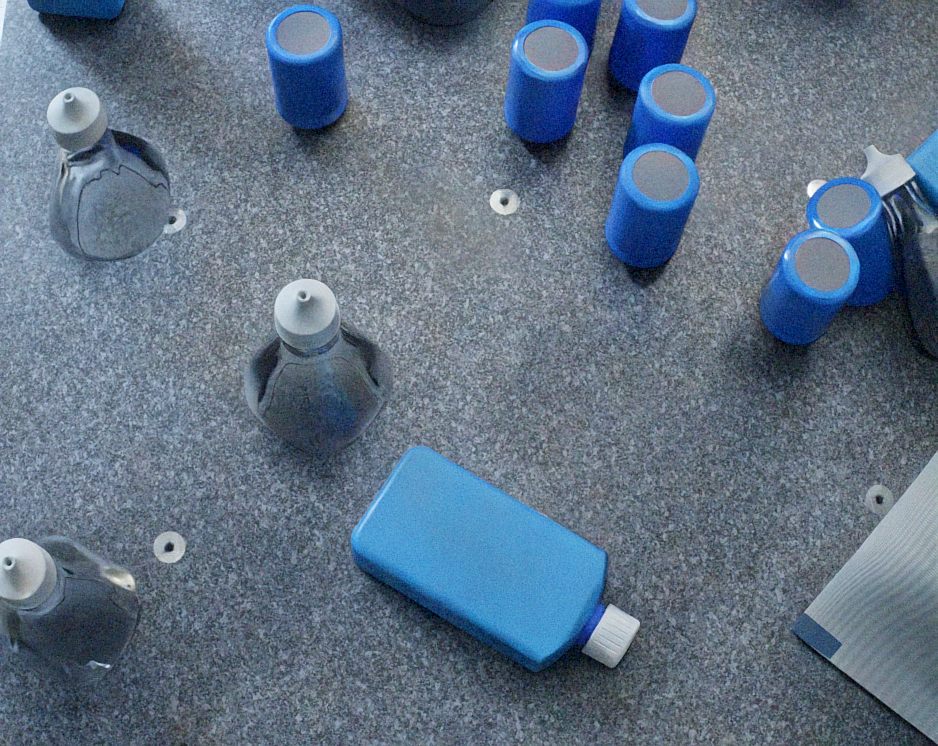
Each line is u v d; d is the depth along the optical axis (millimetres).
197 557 804
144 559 801
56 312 860
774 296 829
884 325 884
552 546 773
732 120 939
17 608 664
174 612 790
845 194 827
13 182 895
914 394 866
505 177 912
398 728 771
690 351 870
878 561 739
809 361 871
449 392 852
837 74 960
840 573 779
